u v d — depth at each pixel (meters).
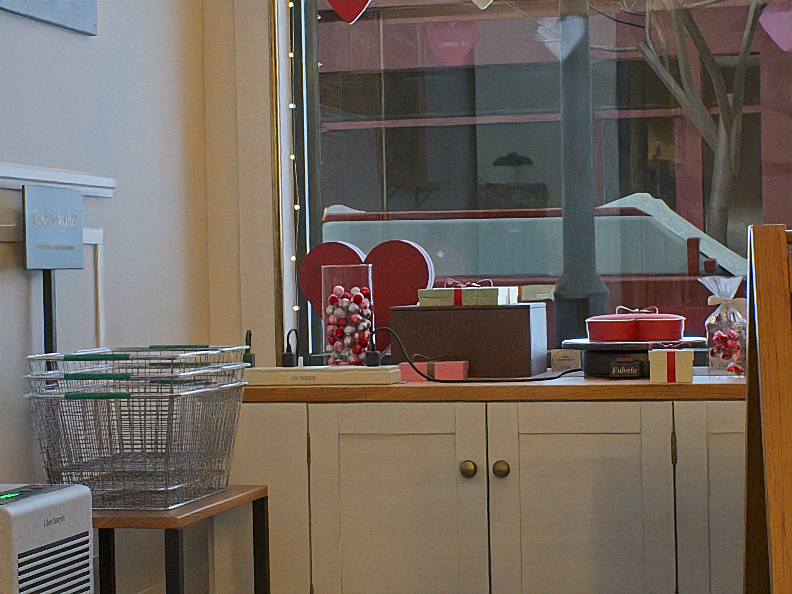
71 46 3.819
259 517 3.772
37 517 2.893
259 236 4.526
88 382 3.675
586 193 7.084
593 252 7.103
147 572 4.158
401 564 3.885
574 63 7.077
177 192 4.379
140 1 4.181
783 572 2.265
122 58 4.076
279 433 3.932
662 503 3.754
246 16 4.526
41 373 3.422
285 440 3.929
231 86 4.554
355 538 3.907
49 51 3.717
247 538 3.951
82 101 3.867
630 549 3.778
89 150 3.896
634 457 3.774
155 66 4.261
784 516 2.283
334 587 3.910
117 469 3.420
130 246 4.099
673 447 3.745
